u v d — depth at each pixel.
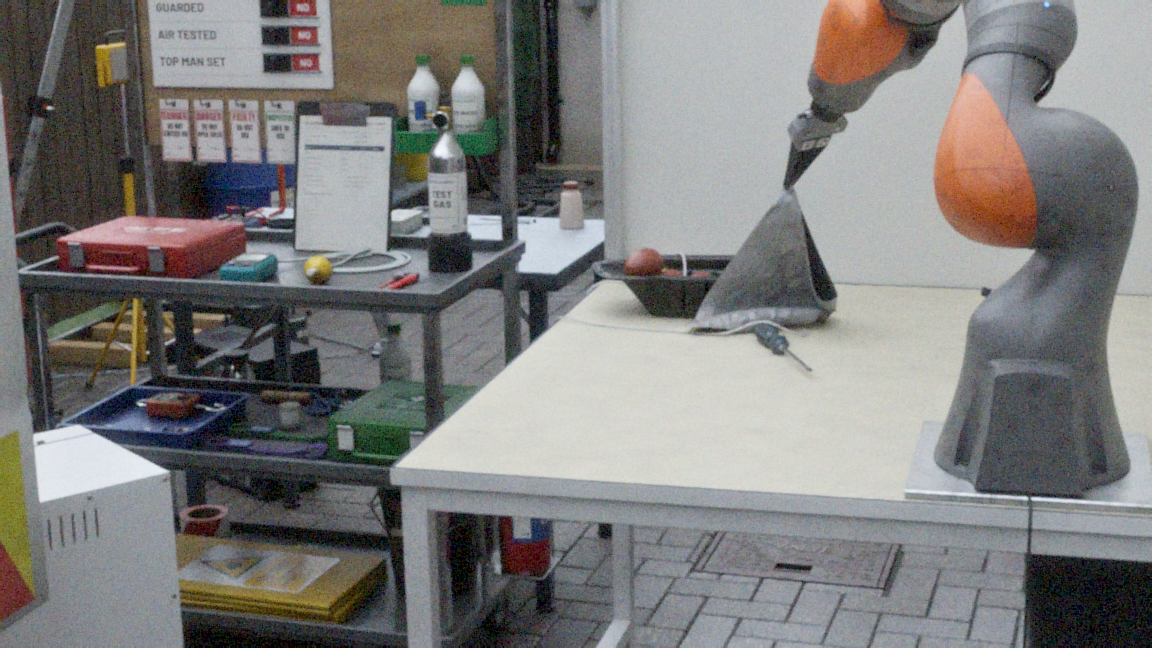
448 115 3.621
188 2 3.928
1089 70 3.147
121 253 3.659
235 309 6.572
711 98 3.329
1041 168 2.134
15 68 6.409
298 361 4.932
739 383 2.715
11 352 2.675
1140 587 3.503
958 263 3.284
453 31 3.774
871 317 3.094
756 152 3.331
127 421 3.913
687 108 3.345
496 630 4.029
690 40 3.314
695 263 3.234
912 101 3.237
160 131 4.028
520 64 10.007
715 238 3.389
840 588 4.272
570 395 2.671
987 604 4.159
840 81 2.704
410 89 3.758
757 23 3.276
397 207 9.257
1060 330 2.181
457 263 3.670
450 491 2.360
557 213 9.016
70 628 3.116
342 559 3.906
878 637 3.997
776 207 2.975
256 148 3.964
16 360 2.688
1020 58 2.201
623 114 3.379
